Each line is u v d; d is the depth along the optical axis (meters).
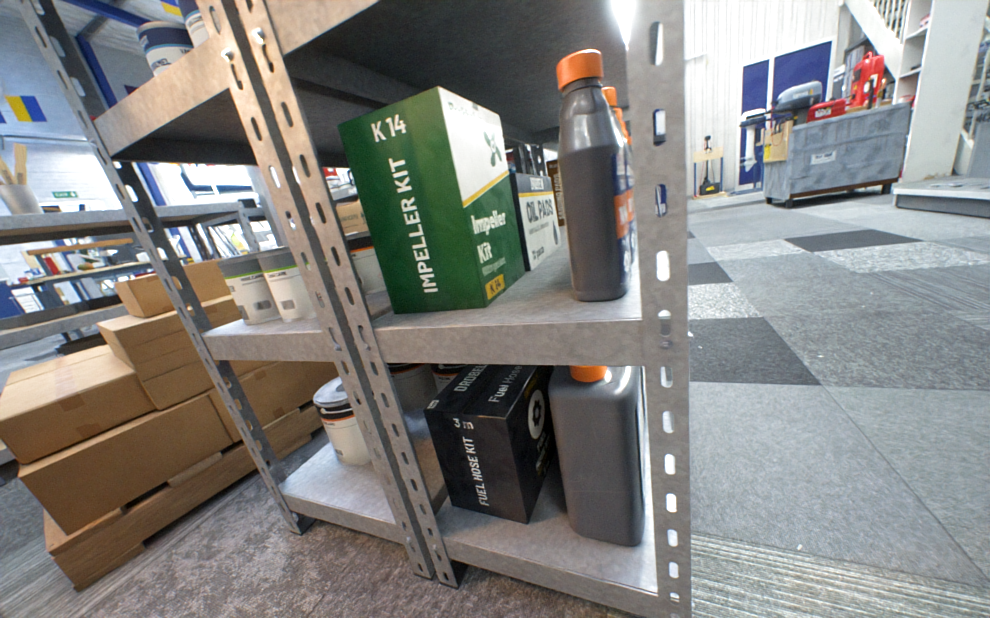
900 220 2.269
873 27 4.787
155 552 0.764
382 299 0.586
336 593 0.597
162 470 0.809
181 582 0.678
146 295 0.862
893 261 1.592
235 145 0.673
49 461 0.682
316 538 0.717
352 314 0.419
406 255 0.423
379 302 0.567
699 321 1.372
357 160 0.399
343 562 0.652
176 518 0.822
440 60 0.489
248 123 0.371
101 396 0.757
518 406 0.502
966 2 3.188
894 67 4.428
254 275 0.573
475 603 0.540
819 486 0.616
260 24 0.322
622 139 0.430
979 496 0.549
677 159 0.238
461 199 0.371
